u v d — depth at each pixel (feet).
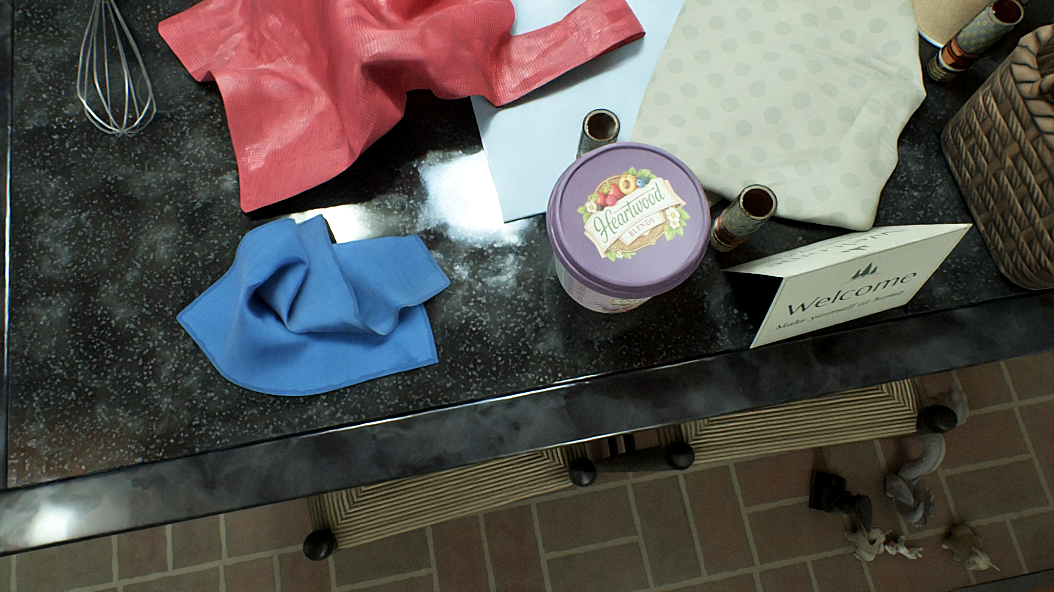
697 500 4.452
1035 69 1.426
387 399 1.627
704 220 1.347
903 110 1.751
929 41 1.877
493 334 1.668
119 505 1.565
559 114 1.815
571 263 1.346
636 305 1.603
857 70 1.792
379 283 1.622
